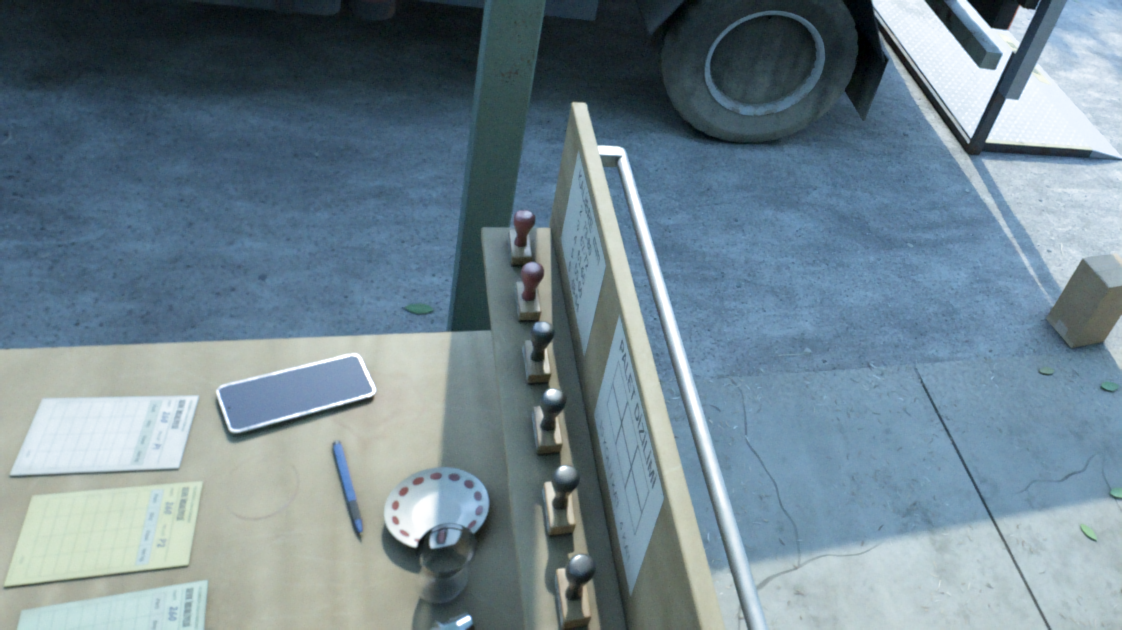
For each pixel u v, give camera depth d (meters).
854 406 2.573
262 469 1.074
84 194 2.247
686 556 0.714
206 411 1.105
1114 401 2.976
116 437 1.042
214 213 2.337
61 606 0.896
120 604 0.915
